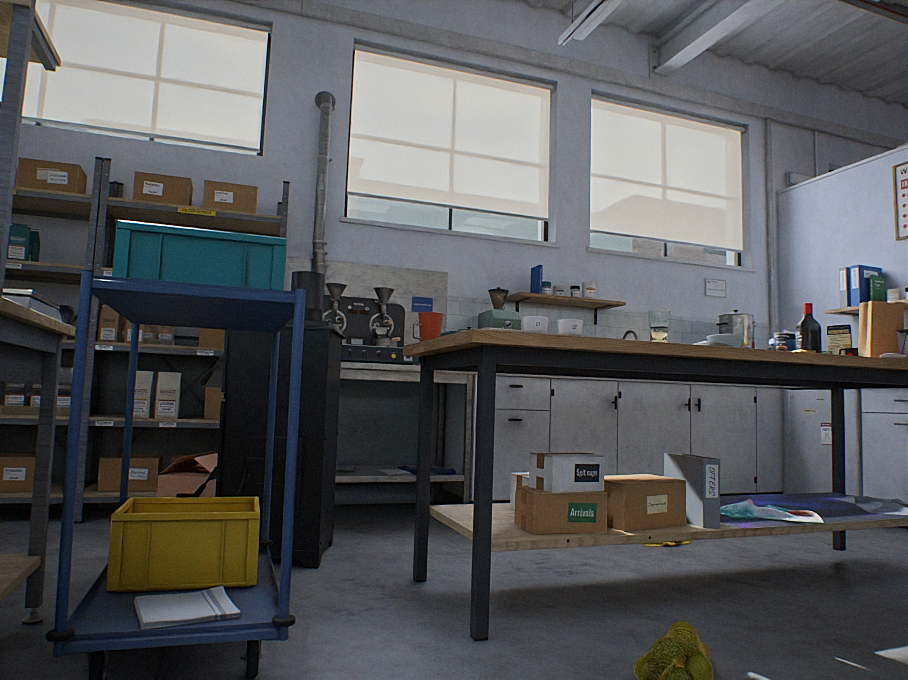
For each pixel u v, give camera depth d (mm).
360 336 4012
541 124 5012
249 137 4264
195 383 3940
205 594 1742
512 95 4947
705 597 2387
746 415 4618
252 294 1550
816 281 5219
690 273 5283
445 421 4417
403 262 4473
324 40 4407
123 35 4047
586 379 4228
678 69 5413
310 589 2344
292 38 4333
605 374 2850
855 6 4672
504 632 1973
